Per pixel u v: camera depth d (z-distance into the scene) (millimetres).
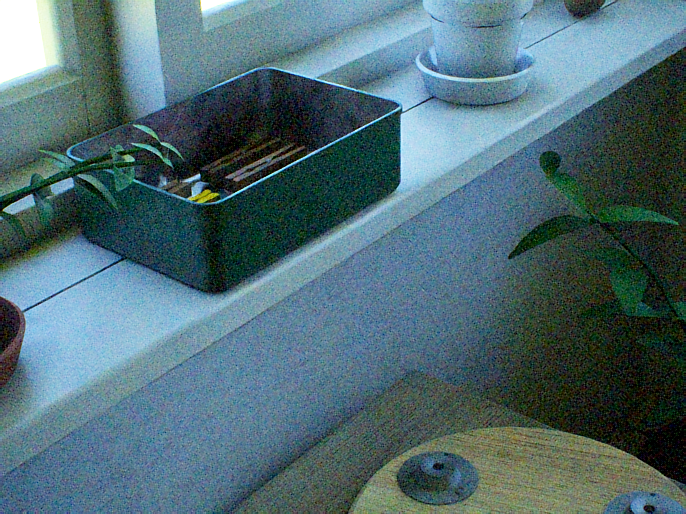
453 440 906
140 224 709
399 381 1014
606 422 1514
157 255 710
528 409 1306
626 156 1311
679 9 1144
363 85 986
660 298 1477
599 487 854
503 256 1148
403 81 995
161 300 693
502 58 935
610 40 1071
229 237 682
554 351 1315
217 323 689
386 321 1012
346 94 817
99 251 748
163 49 796
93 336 661
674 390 1520
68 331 666
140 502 825
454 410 975
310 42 999
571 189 932
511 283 1180
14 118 782
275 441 934
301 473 910
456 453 892
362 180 771
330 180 743
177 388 819
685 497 843
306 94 842
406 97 963
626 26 1104
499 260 1144
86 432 761
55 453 744
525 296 1214
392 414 973
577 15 1136
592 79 988
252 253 704
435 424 960
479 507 839
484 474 870
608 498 843
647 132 1337
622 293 932
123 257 740
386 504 844
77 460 762
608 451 889
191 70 823
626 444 1433
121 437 789
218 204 665
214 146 840
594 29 1099
